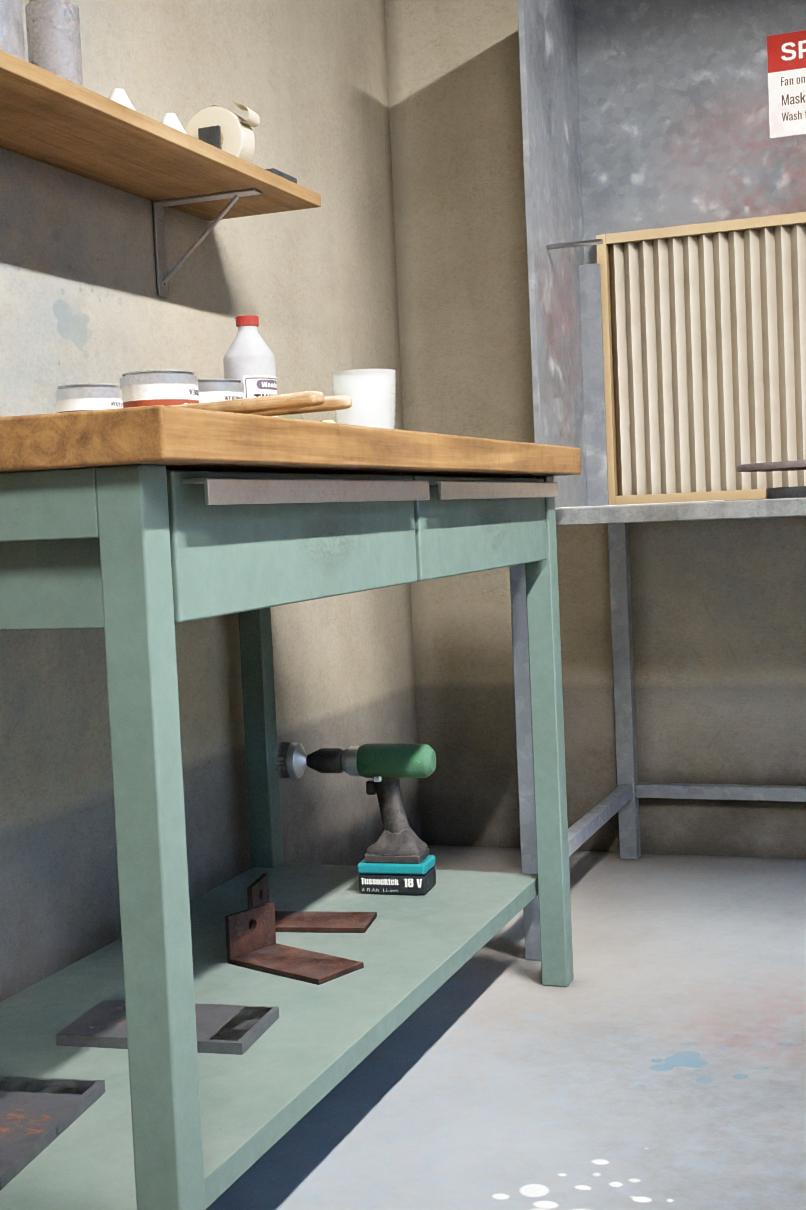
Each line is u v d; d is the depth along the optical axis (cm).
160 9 252.8
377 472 182.3
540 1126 195.1
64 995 200.8
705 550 334.4
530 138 277.8
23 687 212.1
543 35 288.1
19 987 209.7
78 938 223.7
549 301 288.0
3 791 207.2
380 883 245.9
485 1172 182.3
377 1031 184.5
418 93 350.4
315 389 309.6
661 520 253.0
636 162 310.0
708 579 334.6
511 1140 191.2
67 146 210.2
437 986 205.3
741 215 303.3
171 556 130.9
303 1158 188.6
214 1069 171.2
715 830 338.0
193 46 263.5
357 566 169.2
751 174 302.1
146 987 128.2
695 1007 238.1
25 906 211.4
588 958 266.3
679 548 336.4
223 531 138.9
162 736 127.3
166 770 127.8
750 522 330.5
